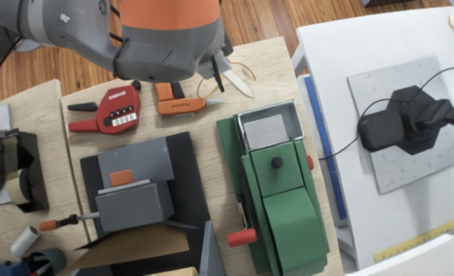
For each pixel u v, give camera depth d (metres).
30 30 0.429
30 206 0.809
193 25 0.386
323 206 0.826
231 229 0.820
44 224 0.637
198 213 0.807
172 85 0.826
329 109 0.966
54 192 0.822
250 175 0.666
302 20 1.773
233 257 0.814
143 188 0.677
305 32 0.984
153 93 0.844
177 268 0.795
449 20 0.985
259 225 0.663
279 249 0.605
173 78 0.425
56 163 0.828
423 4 1.796
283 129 0.702
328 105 0.967
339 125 0.963
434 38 0.990
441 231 0.934
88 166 0.813
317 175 0.832
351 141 0.960
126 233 0.692
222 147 0.835
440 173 0.954
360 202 0.946
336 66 0.977
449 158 0.945
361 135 0.940
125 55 0.397
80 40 0.410
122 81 0.846
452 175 0.954
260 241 0.795
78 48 0.423
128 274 0.792
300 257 0.604
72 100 0.842
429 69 0.968
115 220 0.672
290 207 0.633
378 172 0.941
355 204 0.945
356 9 1.783
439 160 0.945
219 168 0.831
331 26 0.987
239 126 0.788
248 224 0.630
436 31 0.992
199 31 0.397
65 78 1.740
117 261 0.565
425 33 0.990
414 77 0.965
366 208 0.945
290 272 0.614
